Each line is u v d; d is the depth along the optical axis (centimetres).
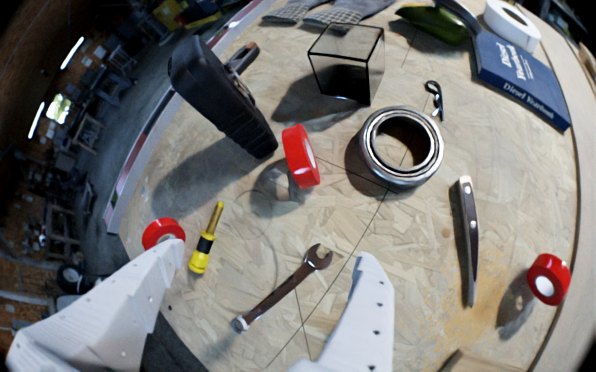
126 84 335.6
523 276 12.3
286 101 30.0
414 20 23.6
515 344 9.6
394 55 26.0
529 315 10.0
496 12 15.3
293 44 34.1
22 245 135.2
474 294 14.1
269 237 24.8
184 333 25.1
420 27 23.8
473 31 17.1
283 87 31.1
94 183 284.0
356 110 25.6
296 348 19.9
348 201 22.8
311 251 22.1
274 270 23.5
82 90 408.7
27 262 126.1
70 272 194.6
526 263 12.5
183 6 267.7
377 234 20.8
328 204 23.5
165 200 33.7
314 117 27.4
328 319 19.9
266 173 27.5
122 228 37.9
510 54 15.8
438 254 17.8
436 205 19.2
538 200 13.3
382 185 22.0
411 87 23.7
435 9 19.3
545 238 11.7
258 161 28.5
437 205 19.2
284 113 29.4
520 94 15.6
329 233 22.6
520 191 15.0
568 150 10.7
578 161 8.6
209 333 23.8
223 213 28.1
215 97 15.6
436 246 18.1
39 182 315.7
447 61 22.6
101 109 457.5
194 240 28.8
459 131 20.0
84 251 245.9
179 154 35.6
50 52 130.1
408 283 18.2
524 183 14.9
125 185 36.9
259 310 22.0
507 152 16.7
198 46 13.4
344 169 24.0
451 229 17.9
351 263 20.9
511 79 15.5
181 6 268.5
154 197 35.3
